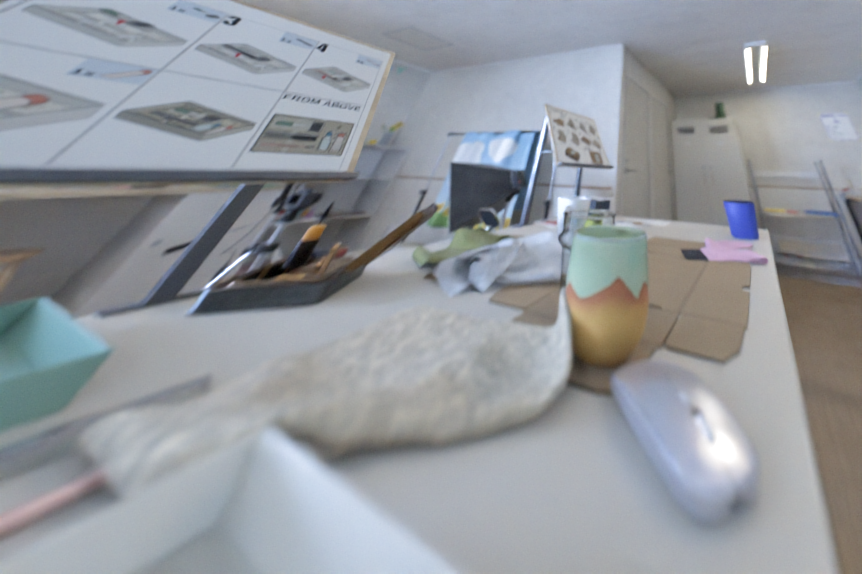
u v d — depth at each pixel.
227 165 0.301
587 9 2.129
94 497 0.132
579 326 0.236
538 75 2.866
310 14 2.327
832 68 3.125
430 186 2.485
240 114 0.333
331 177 0.358
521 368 0.219
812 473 0.153
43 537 0.118
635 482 0.145
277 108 0.365
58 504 0.126
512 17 2.275
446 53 3.044
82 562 0.091
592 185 1.953
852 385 1.146
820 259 2.586
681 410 0.166
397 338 0.254
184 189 1.613
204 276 1.617
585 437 0.169
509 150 2.138
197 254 0.333
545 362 0.222
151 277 1.480
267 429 0.127
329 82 0.437
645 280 0.266
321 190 2.485
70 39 0.267
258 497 0.112
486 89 3.037
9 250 1.321
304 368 0.208
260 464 0.119
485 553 0.117
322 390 0.189
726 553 0.119
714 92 4.096
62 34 0.265
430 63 3.357
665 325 0.291
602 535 0.124
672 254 0.547
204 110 0.311
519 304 0.327
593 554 0.118
